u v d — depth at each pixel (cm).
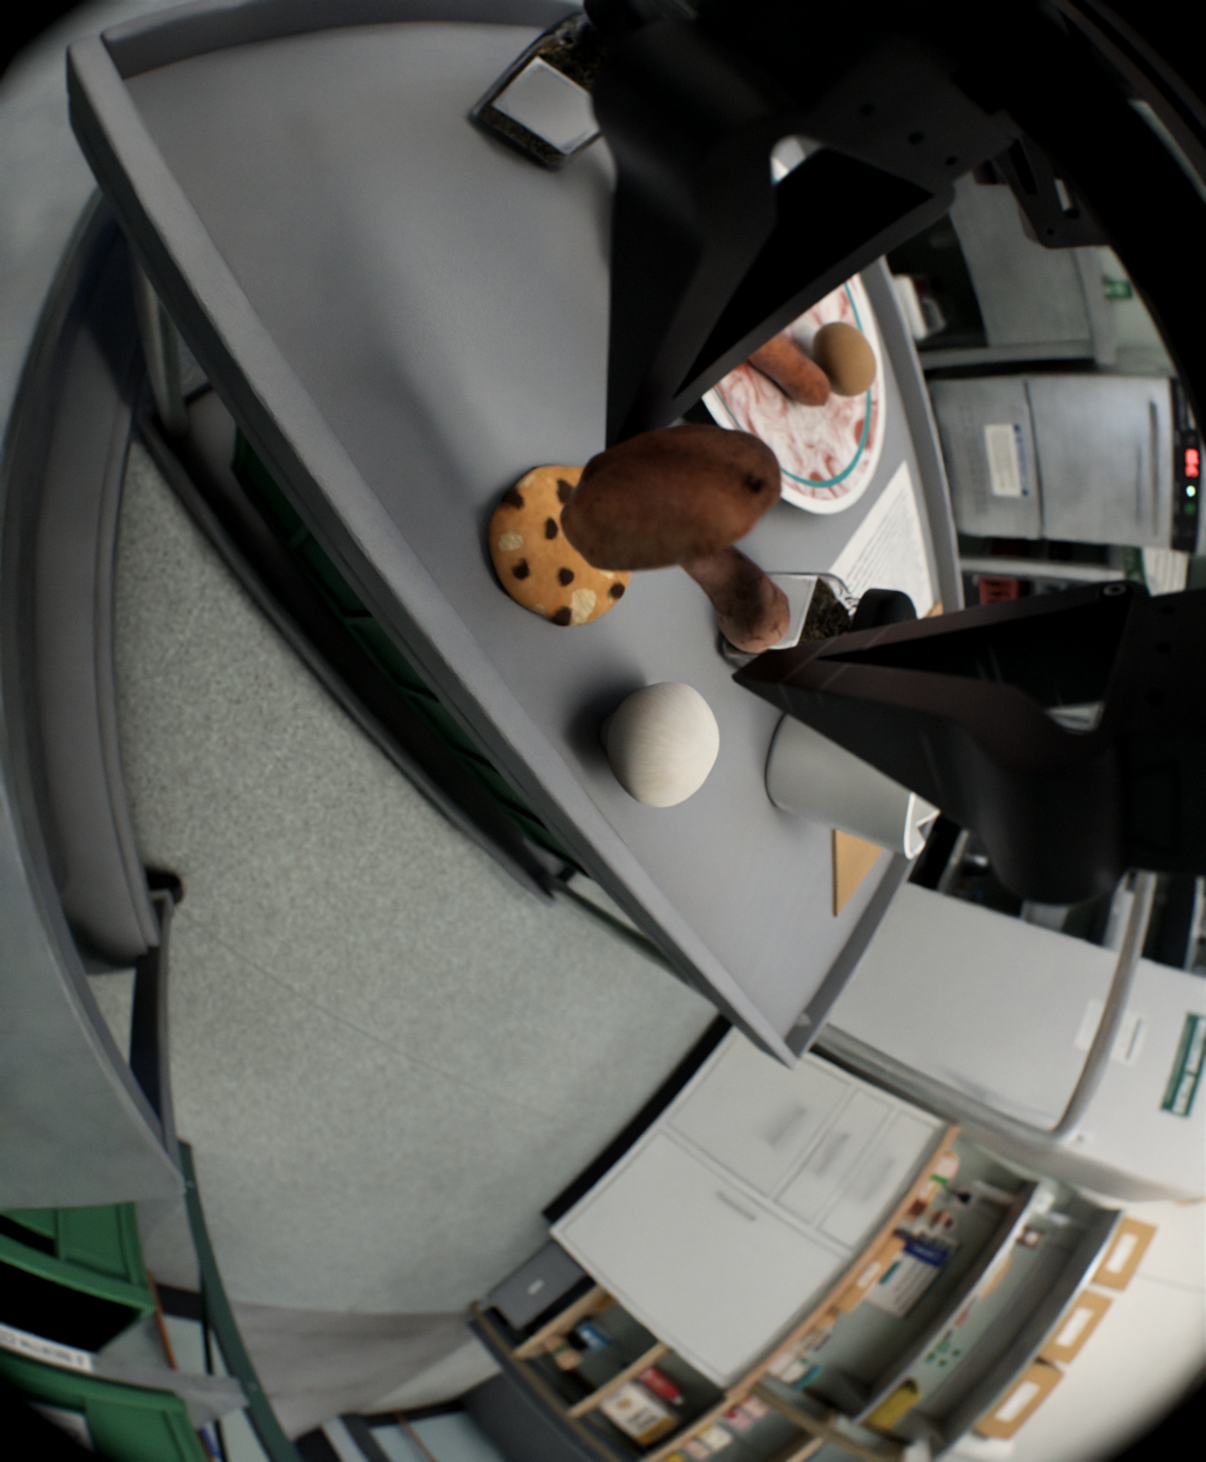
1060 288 58.8
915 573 44.5
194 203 7.4
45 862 17.2
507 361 16.0
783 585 23.8
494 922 96.1
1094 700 6.3
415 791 81.4
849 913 48.6
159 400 26.7
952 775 6.0
